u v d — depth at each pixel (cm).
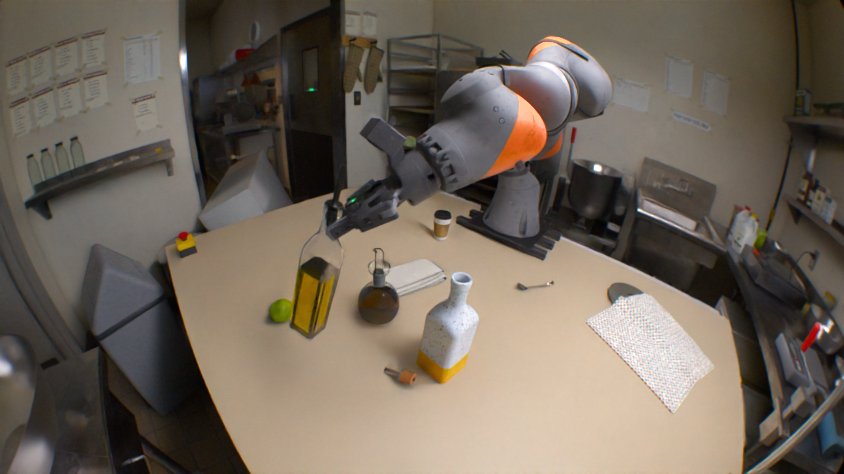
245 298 76.6
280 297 77.8
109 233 125.5
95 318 73.1
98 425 27.6
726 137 87.8
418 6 214.0
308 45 235.7
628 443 33.4
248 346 61.5
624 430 36.2
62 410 26.4
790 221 50.5
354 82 200.2
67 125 88.4
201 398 118.7
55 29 59.9
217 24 403.2
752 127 67.5
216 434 102.7
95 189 112.3
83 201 108.5
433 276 83.1
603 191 149.5
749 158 75.9
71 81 80.8
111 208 122.7
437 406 49.4
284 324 68.7
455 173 38.5
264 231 112.3
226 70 327.3
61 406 27.0
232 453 95.9
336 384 54.1
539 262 92.9
